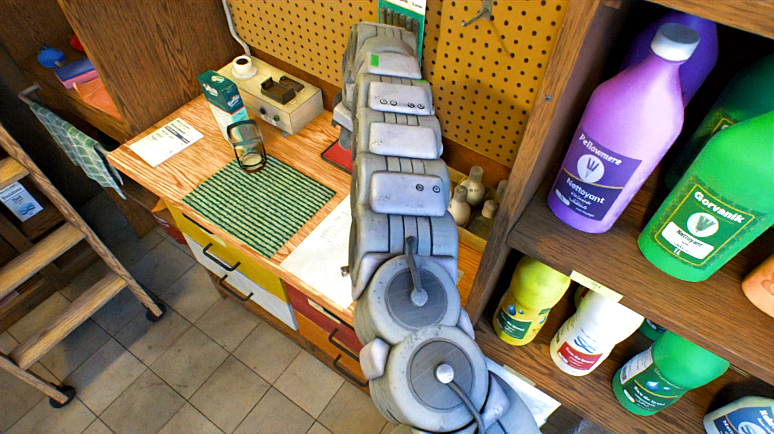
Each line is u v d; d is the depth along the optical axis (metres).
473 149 1.004
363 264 0.441
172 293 1.832
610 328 0.666
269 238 0.964
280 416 1.568
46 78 1.262
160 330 1.738
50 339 1.391
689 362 0.626
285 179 1.065
